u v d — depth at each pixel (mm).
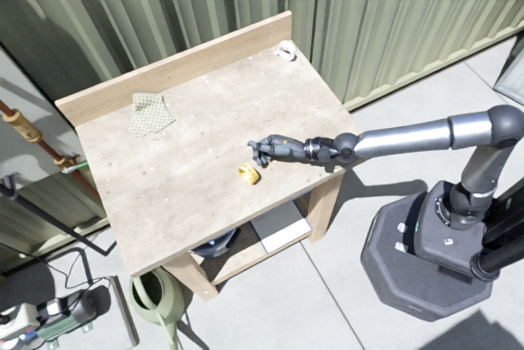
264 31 1151
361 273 1742
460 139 827
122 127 1089
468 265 1146
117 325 1600
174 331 1542
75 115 1058
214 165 1026
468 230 1193
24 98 1011
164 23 1105
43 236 1711
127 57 1166
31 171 1237
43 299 1714
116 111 1115
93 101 1050
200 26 1205
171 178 1010
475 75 2266
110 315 1619
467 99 2186
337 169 1014
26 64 1002
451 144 849
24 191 1423
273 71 1175
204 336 1631
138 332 1643
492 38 2283
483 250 1164
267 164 1025
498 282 1714
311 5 1320
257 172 1014
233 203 974
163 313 1486
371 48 1778
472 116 825
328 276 1739
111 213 967
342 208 1891
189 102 1126
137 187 1000
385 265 1503
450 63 2261
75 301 1469
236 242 1593
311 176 1006
